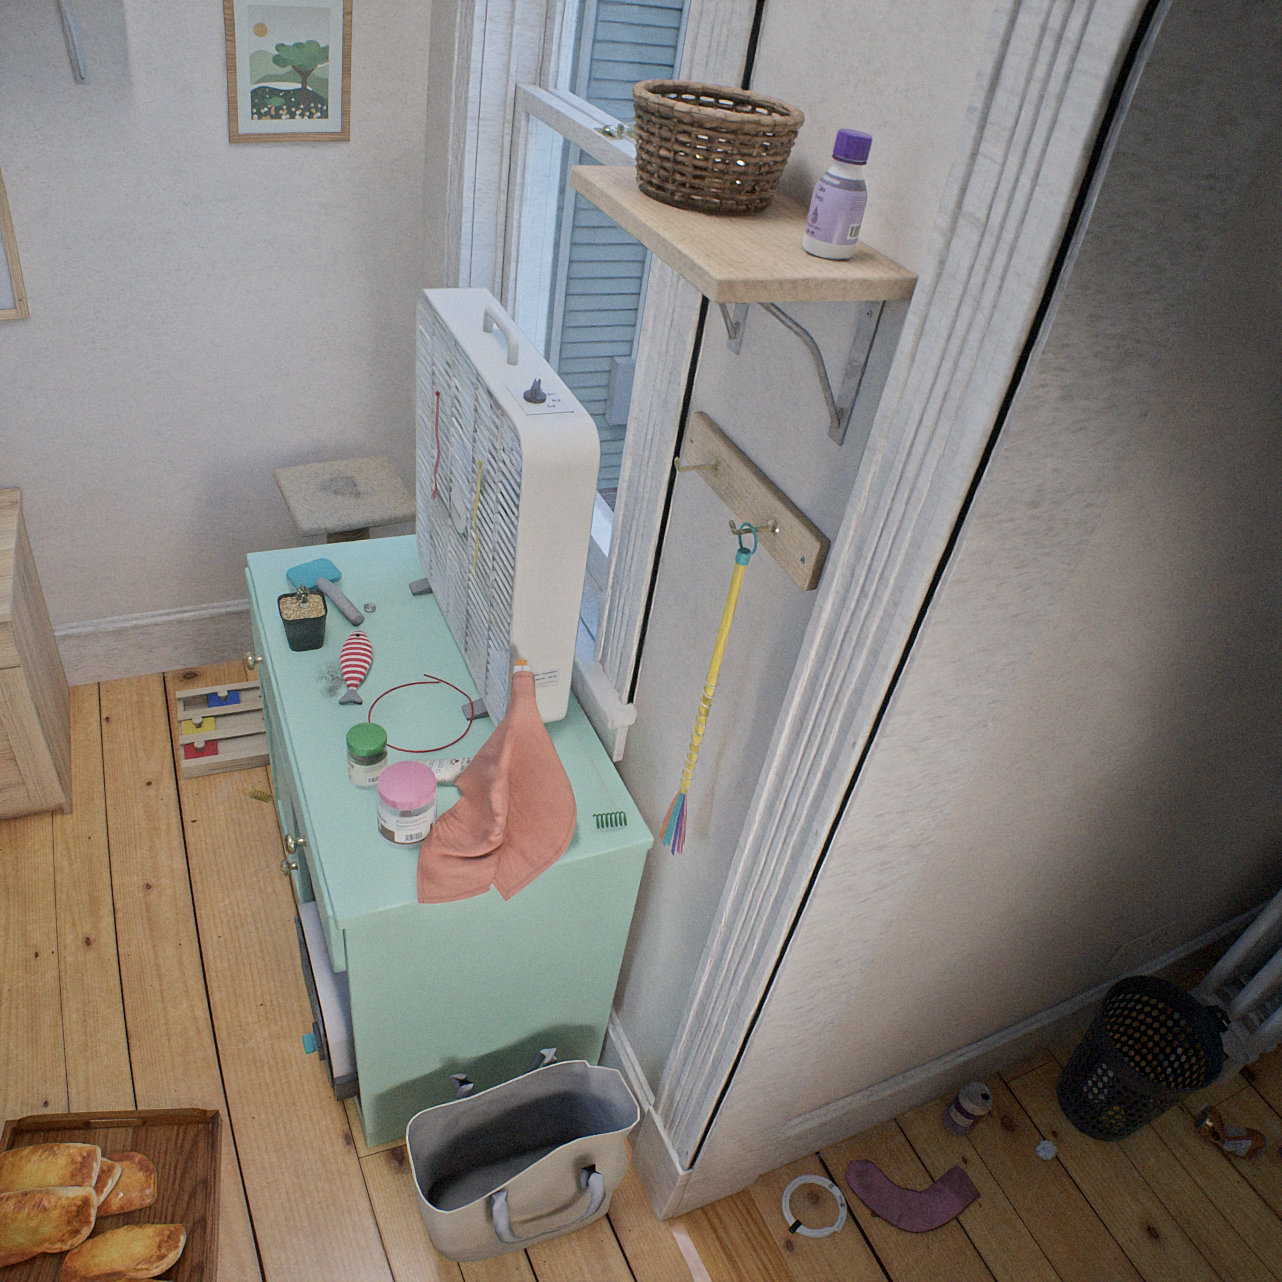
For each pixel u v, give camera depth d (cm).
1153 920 182.3
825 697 97.4
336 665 160.9
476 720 155.3
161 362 208.6
